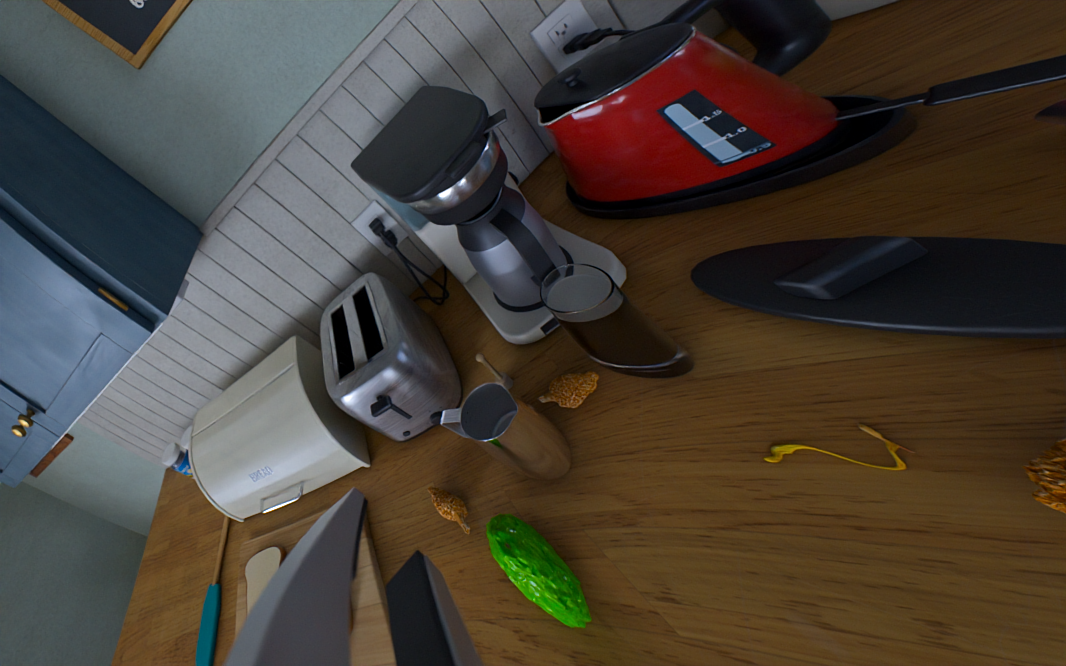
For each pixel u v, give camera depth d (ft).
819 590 0.830
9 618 3.820
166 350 2.912
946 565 0.802
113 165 2.239
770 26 1.242
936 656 0.777
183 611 2.054
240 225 2.388
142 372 3.058
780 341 0.996
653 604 0.900
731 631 0.850
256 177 2.203
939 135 1.125
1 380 1.875
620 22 1.679
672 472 0.959
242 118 2.121
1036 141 1.052
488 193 1.157
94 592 4.309
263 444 2.045
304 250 2.437
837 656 0.804
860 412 0.901
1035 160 1.032
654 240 1.283
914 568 0.809
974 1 1.301
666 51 1.089
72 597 4.164
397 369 1.456
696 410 0.991
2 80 1.980
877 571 0.819
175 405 3.230
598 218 1.493
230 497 2.157
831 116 1.155
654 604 0.899
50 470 4.358
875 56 1.322
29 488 4.659
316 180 2.225
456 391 1.557
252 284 2.576
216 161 2.246
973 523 0.811
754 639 0.838
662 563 0.912
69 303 1.499
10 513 4.314
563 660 0.942
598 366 1.167
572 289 1.073
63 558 4.336
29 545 4.220
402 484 1.523
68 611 4.080
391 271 2.466
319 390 2.068
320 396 2.024
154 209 2.195
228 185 2.310
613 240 1.384
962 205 1.027
